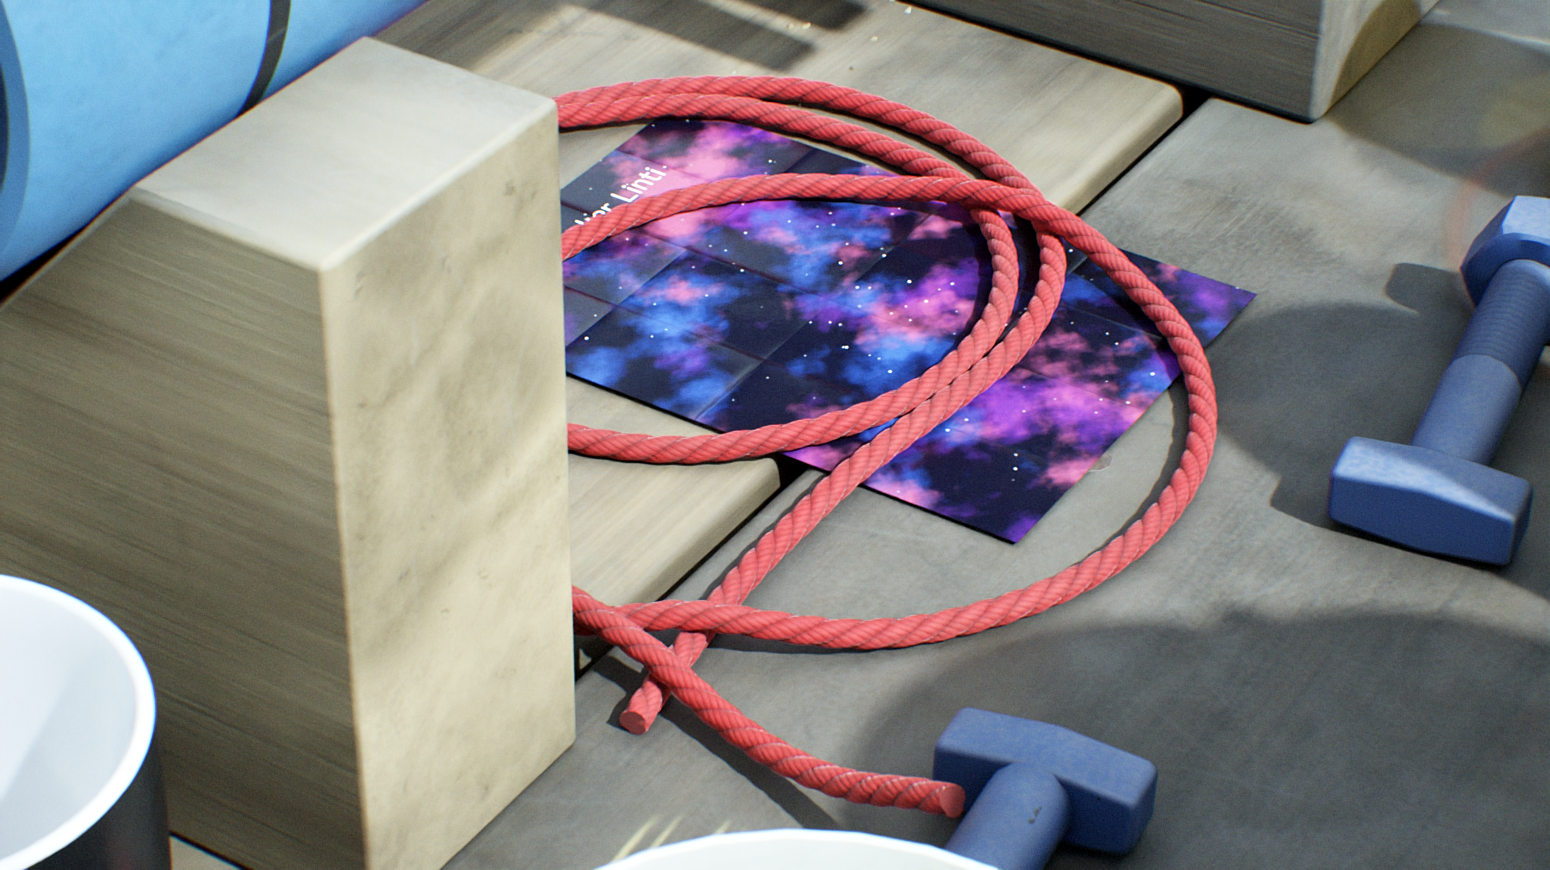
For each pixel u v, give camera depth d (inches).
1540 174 36.24
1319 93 36.76
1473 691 29.14
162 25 23.08
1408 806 27.92
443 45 38.29
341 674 25.10
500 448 25.73
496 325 25.10
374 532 24.57
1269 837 27.59
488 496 25.80
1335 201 35.74
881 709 28.85
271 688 25.67
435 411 24.75
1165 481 31.60
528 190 24.87
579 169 36.11
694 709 28.41
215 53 23.76
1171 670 29.33
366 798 25.74
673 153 36.27
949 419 32.28
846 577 30.35
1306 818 27.78
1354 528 30.86
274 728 25.90
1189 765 28.31
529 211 24.97
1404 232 35.25
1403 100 37.51
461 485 25.41
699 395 32.55
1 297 26.41
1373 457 30.67
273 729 25.92
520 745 27.54
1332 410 32.58
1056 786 26.97
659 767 28.20
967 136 36.25
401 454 24.54
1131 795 26.89
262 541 24.83
